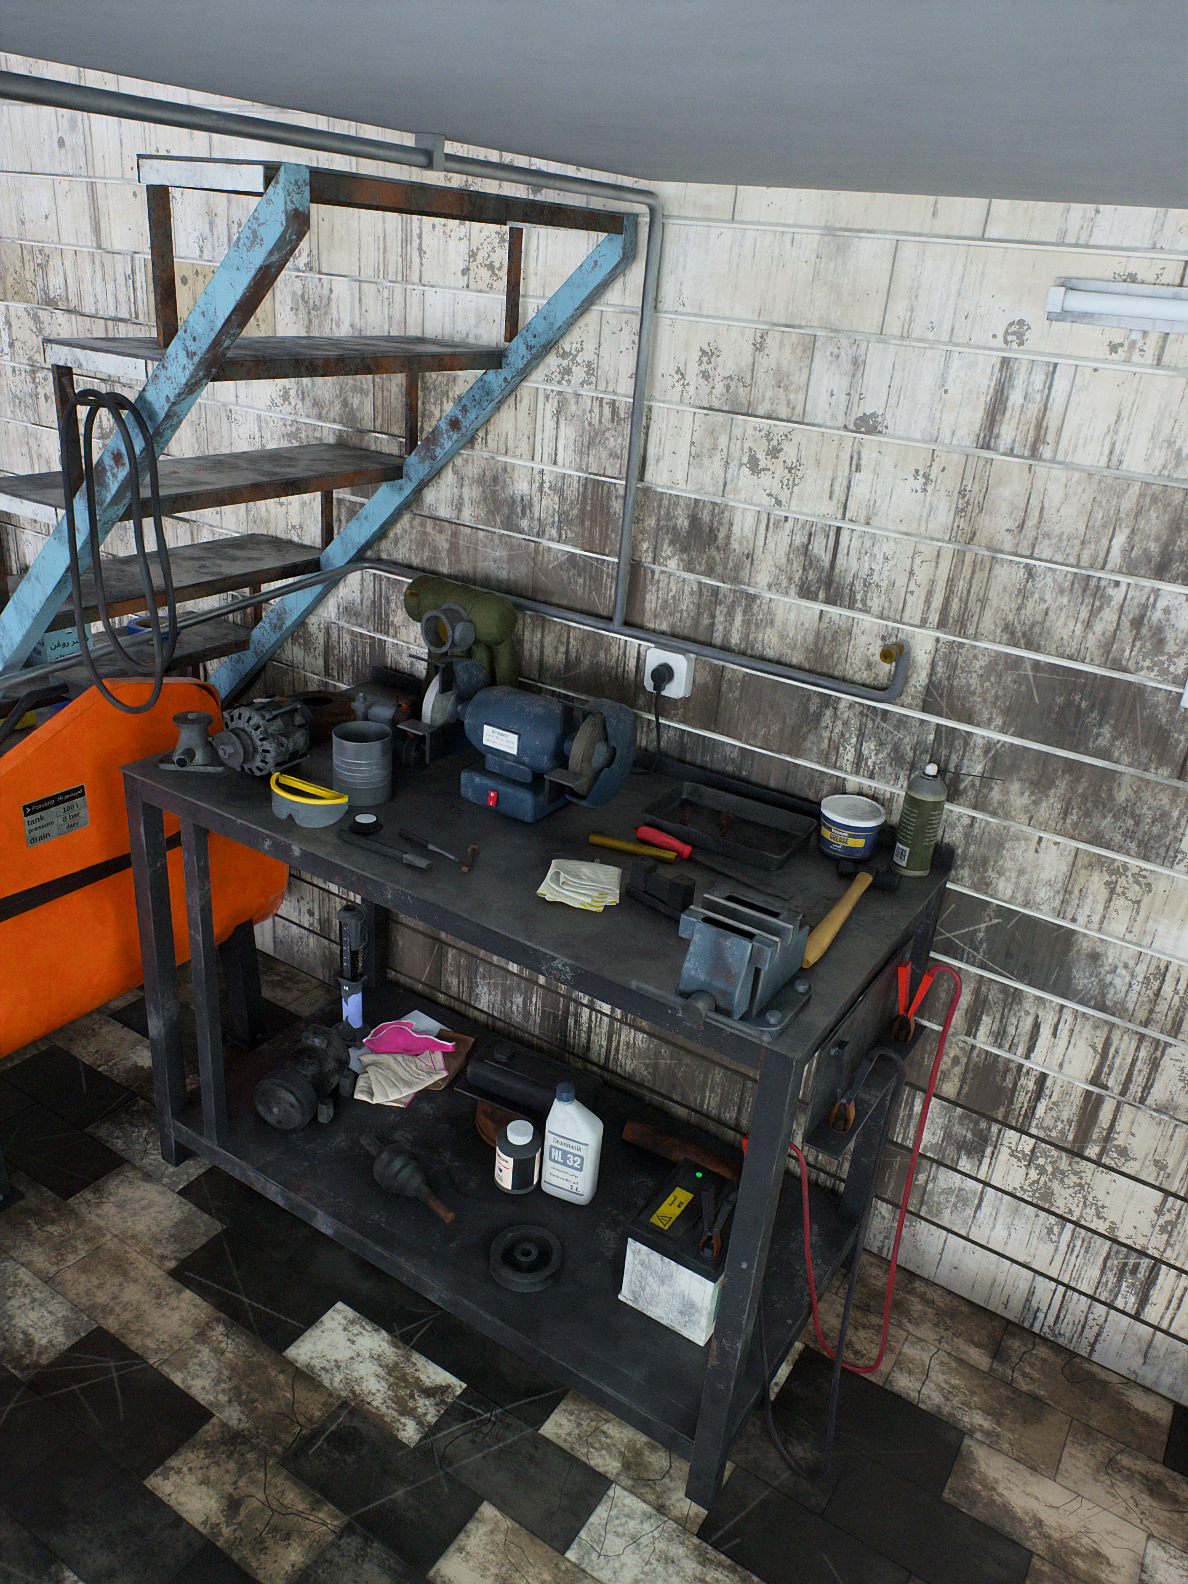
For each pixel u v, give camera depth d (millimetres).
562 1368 1928
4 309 2877
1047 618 1779
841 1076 1589
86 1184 2358
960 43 621
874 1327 2196
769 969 1484
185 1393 1956
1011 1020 2028
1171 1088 1913
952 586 1841
